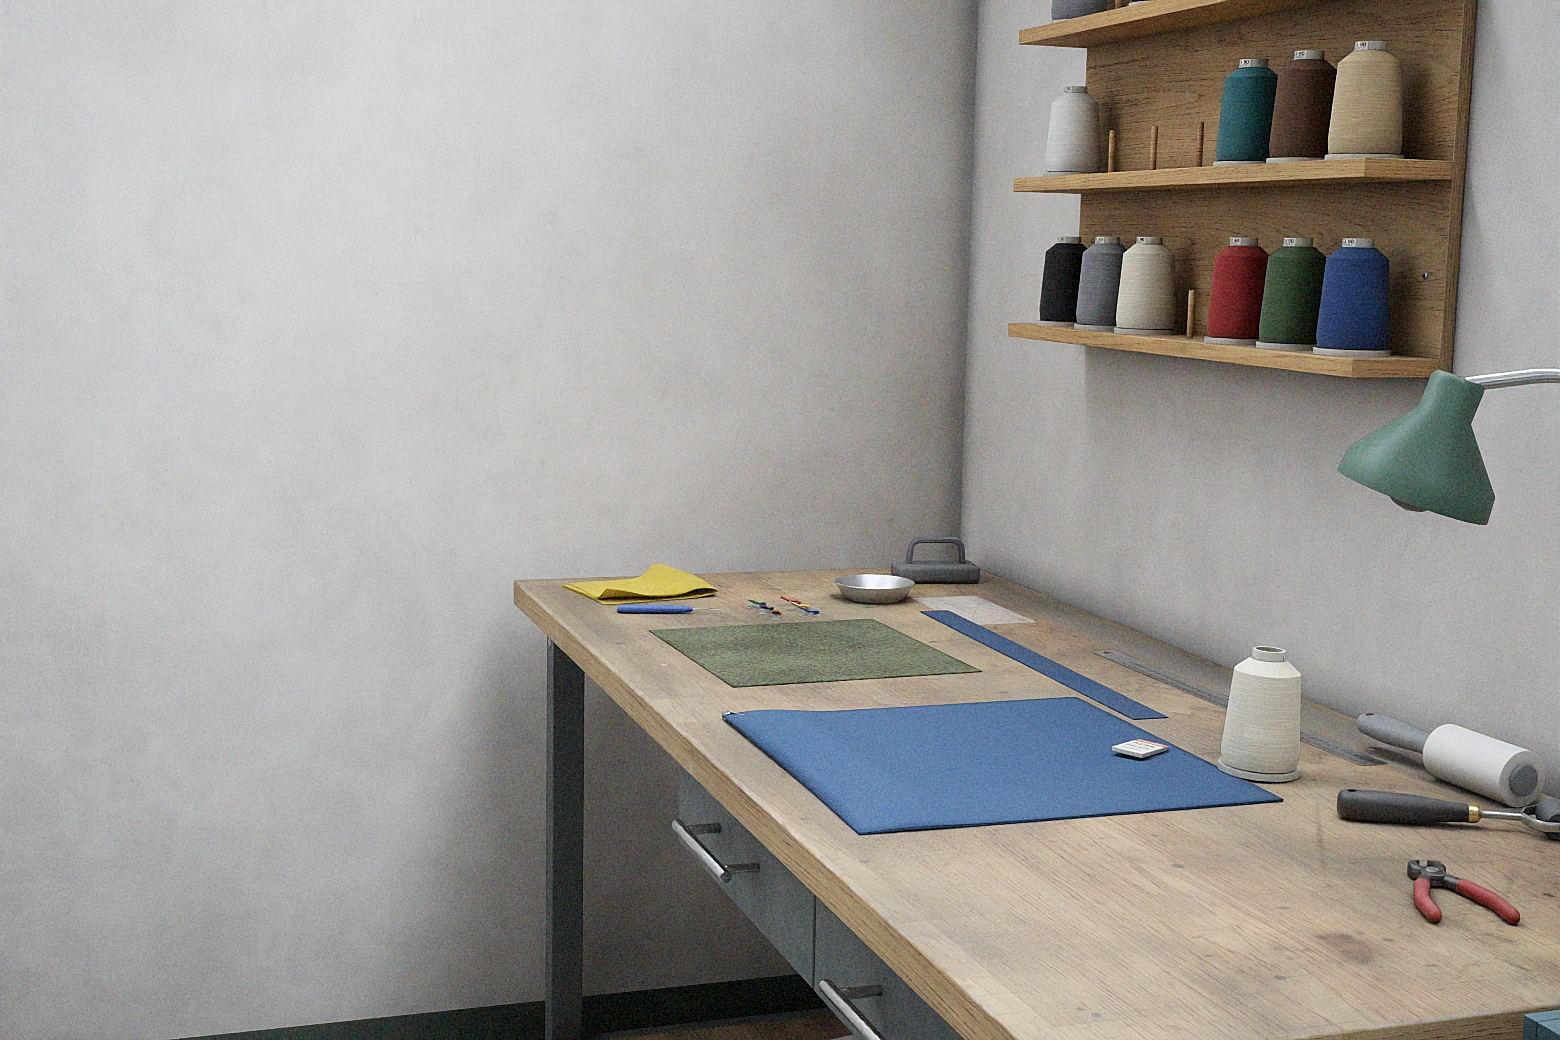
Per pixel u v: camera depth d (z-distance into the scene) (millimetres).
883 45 2885
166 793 2705
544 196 2756
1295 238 2009
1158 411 2440
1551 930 1395
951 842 1571
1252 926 1390
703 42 2798
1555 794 1771
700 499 2893
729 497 2907
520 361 2778
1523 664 1808
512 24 2709
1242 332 2102
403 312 2716
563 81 2742
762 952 3029
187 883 2732
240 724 2724
